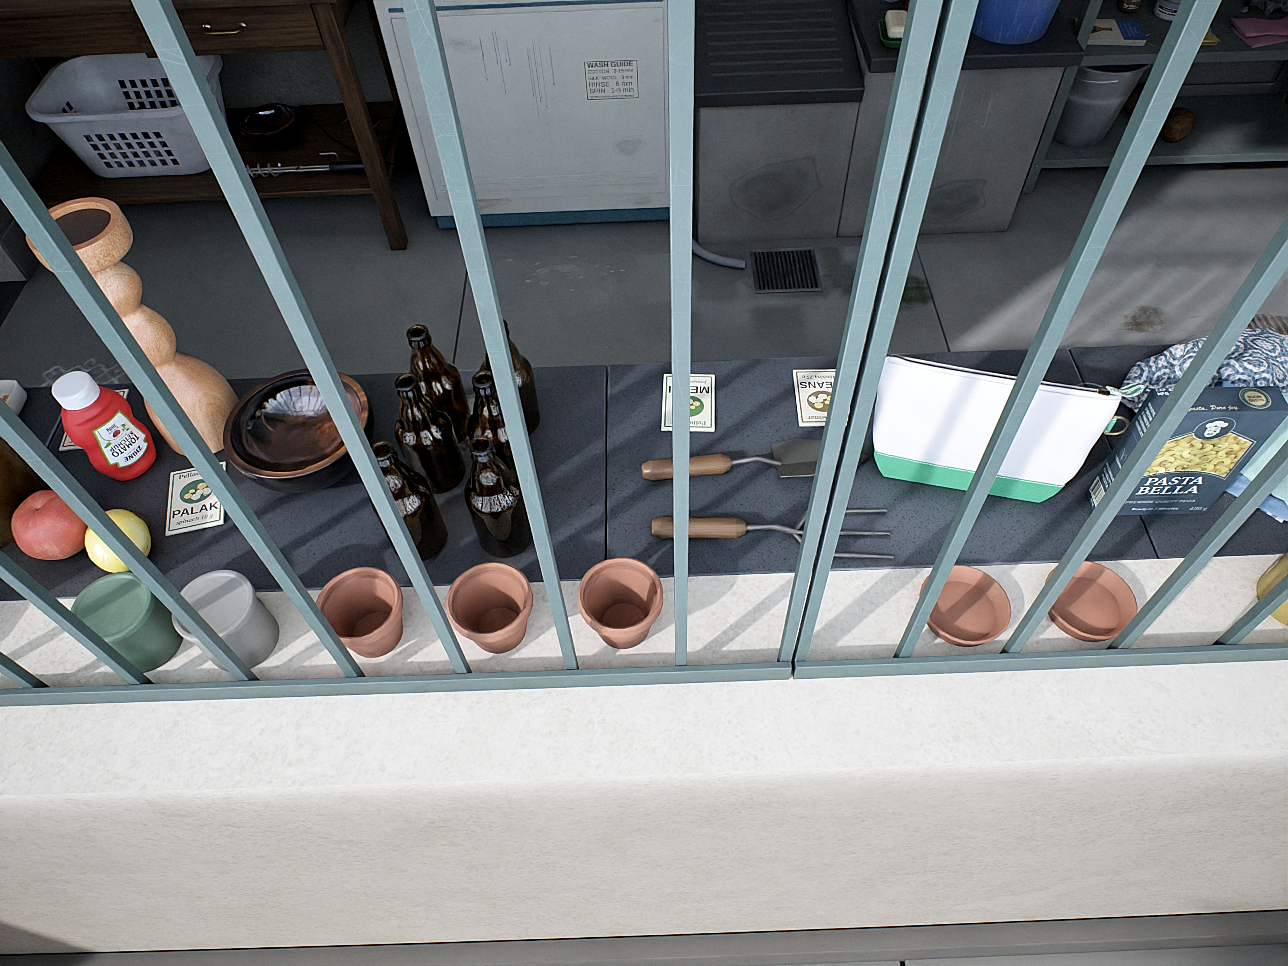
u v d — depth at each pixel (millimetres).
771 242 2783
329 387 577
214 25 2226
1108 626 975
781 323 2565
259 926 1467
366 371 2491
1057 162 2815
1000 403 993
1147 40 2579
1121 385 1193
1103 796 1005
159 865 1135
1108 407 964
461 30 2317
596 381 1221
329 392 581
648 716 933
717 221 2725
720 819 1032
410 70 2400
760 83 2363
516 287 2686
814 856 1186
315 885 1243
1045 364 578
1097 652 929
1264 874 1370
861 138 2509
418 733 928
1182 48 409
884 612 999
